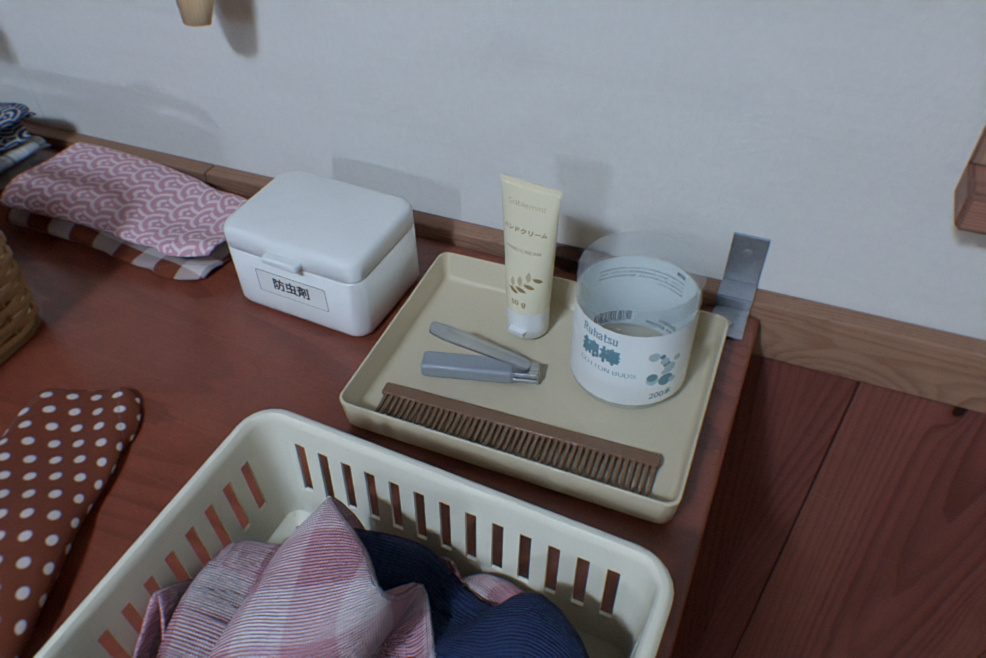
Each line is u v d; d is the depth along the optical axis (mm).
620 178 544
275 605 315
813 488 654
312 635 296
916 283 502
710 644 889
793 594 762
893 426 576
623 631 365
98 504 461
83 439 489
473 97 551
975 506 593
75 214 621
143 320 577
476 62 531
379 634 310
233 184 695
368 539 348
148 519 452
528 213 472
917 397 550
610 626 368
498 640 311
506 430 476
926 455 581
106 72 695
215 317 575
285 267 519
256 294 571
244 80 632
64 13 668
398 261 552
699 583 818
